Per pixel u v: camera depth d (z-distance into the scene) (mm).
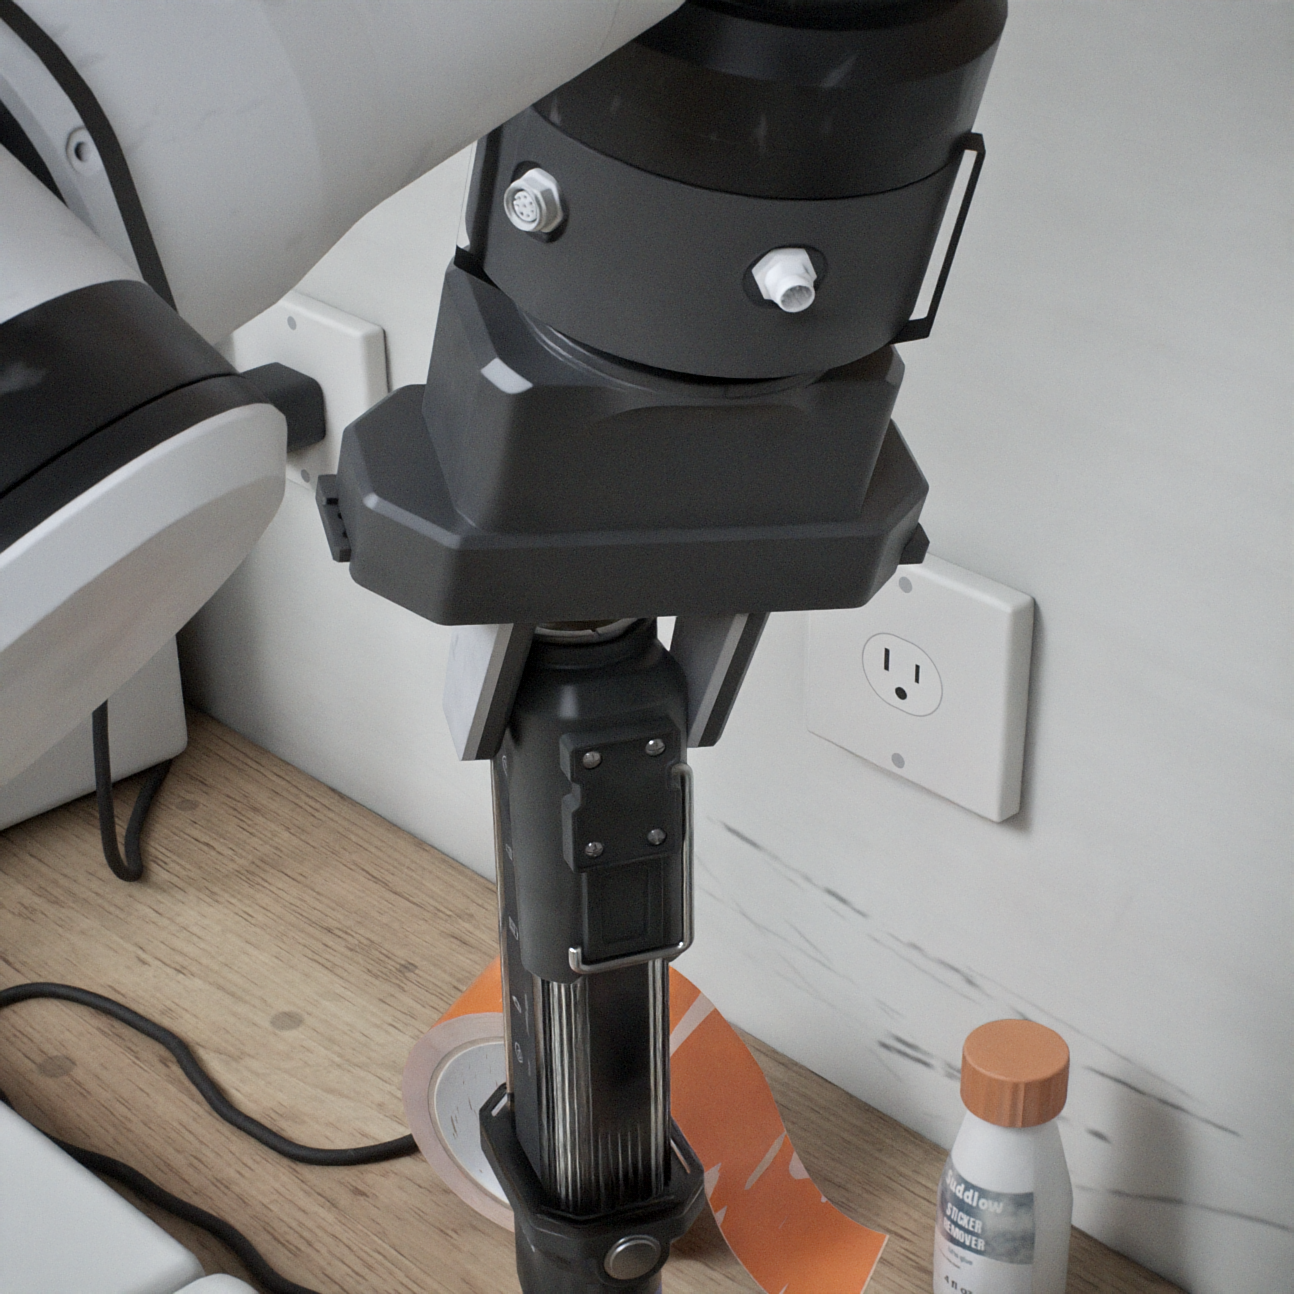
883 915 960
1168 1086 887
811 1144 982
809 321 503
